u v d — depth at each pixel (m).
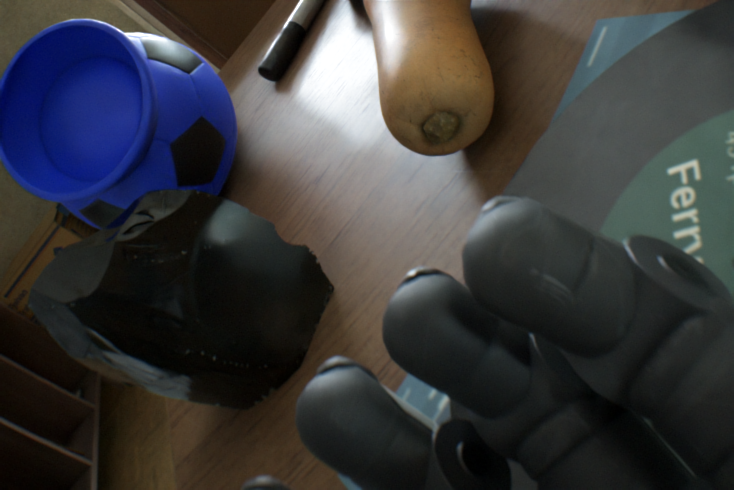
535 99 0.211
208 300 0.212
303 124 0.379
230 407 0.216
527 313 0.074
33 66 0.348
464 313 0.089
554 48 0.221
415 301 0.093
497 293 0.076
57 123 0.342
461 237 0.195
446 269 0.190
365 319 0.204
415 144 0.216
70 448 1.510
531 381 0.083
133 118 0.337
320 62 0.431
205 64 0.405
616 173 0.146
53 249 2.023
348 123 0.328
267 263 0.230
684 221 0.119
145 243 0.210
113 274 0.200
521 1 0.263
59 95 0.350
